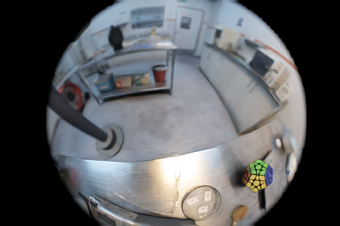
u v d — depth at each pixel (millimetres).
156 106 1358
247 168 135
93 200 65
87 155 745
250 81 831
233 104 1272
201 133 1189
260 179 86
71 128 858
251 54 966
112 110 1221
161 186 130
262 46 574
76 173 87
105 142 808
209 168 157
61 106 216
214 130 1238
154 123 1193
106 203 72
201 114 1373
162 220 79
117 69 2022
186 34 2138
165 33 1863
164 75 1316
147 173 140
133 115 1221
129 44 860
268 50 567
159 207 104
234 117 1349
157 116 1260
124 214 67
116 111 1221
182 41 2393
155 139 1072
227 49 1323
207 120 1322
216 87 1755
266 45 549
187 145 1076
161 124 1198
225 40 1125
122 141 961
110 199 89
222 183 138
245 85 939
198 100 1541
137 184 124
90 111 1142
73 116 345
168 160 160
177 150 1028
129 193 110
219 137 1181
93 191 84
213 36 1300
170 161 160
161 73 1232
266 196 82
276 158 148
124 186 116
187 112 1361
